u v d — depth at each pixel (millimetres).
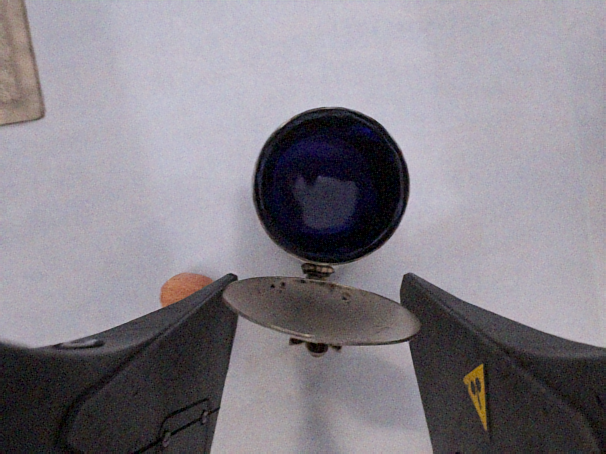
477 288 217
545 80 207
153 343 76
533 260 216
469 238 214
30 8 200
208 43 203
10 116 201
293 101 206
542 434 58
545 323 220
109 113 205
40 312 215
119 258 213
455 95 207
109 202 210
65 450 52
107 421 60
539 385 58
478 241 215
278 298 134
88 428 56
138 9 200
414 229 214
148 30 201
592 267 217
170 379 84
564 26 204
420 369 120
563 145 210
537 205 213
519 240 215
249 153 208
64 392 52
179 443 90
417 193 212
